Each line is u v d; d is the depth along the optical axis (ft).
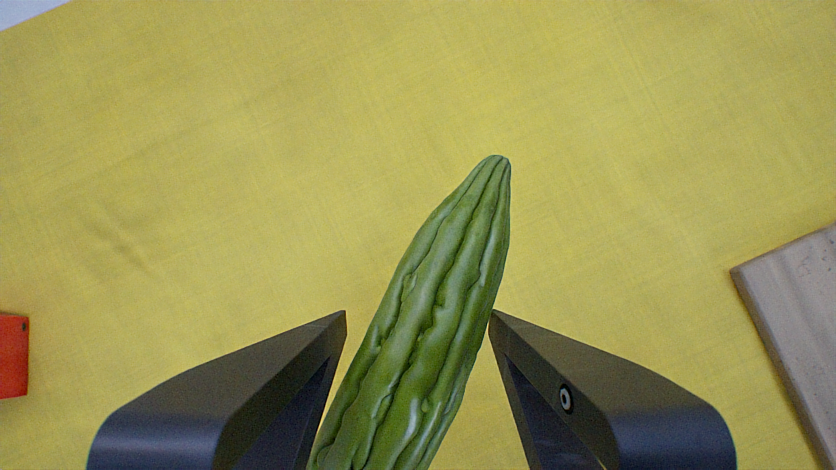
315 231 0.904
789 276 0.826
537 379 0.332
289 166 0.909
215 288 0.909
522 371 0.367
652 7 0.889
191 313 0.909
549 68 0.894
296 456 0.335
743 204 0.872
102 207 0.923
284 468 0.327
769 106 0.875
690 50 0.884
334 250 0.901
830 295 0.823
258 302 0.904
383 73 0.907
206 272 0.910
